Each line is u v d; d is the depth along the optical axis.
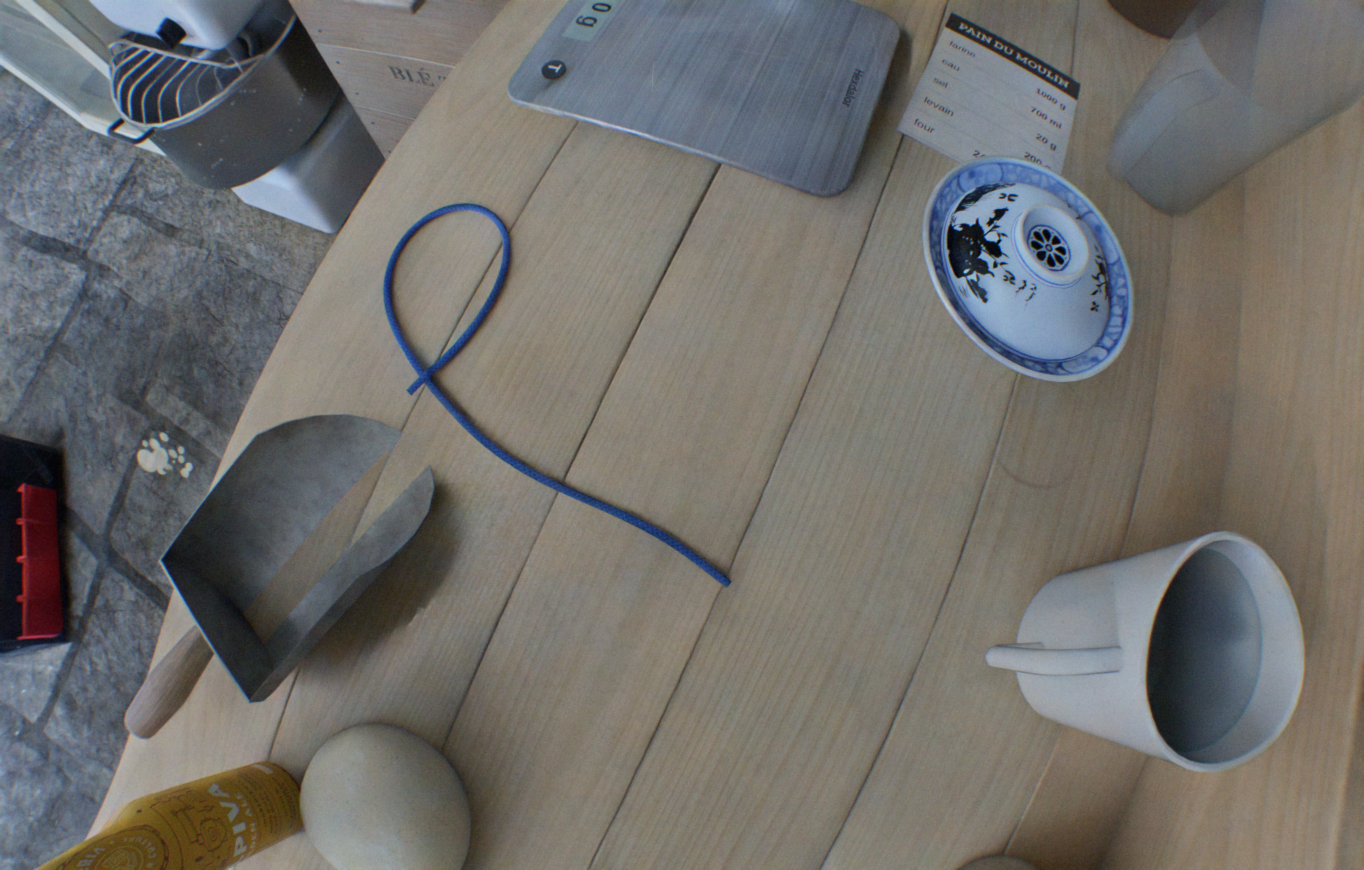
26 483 1.204
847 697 0.385
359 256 0.452
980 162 0.388
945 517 0.405
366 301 0.444
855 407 0.421
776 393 0.424
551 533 0.409
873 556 0.402
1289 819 0.244
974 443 0.415
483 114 0.475
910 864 0.359
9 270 1.485
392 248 0.452
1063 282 0.345
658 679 0.390
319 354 0.437
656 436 0.420
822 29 0.462
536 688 0.390
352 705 0.387
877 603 0.396
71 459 1.348
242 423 0.428
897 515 0.407
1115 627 0.271
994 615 0.392
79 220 1.513
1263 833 0.251
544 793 0.376
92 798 1.166
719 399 0.424
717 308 0.437
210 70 1.122
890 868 0.359
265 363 1.381
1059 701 0.325
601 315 0.437
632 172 0.459
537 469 0.417
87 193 1.532
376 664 0.393
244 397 1.365
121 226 1.496
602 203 0.454
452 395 0.428
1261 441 0.365
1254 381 0.391
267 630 0.398
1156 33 0.492
